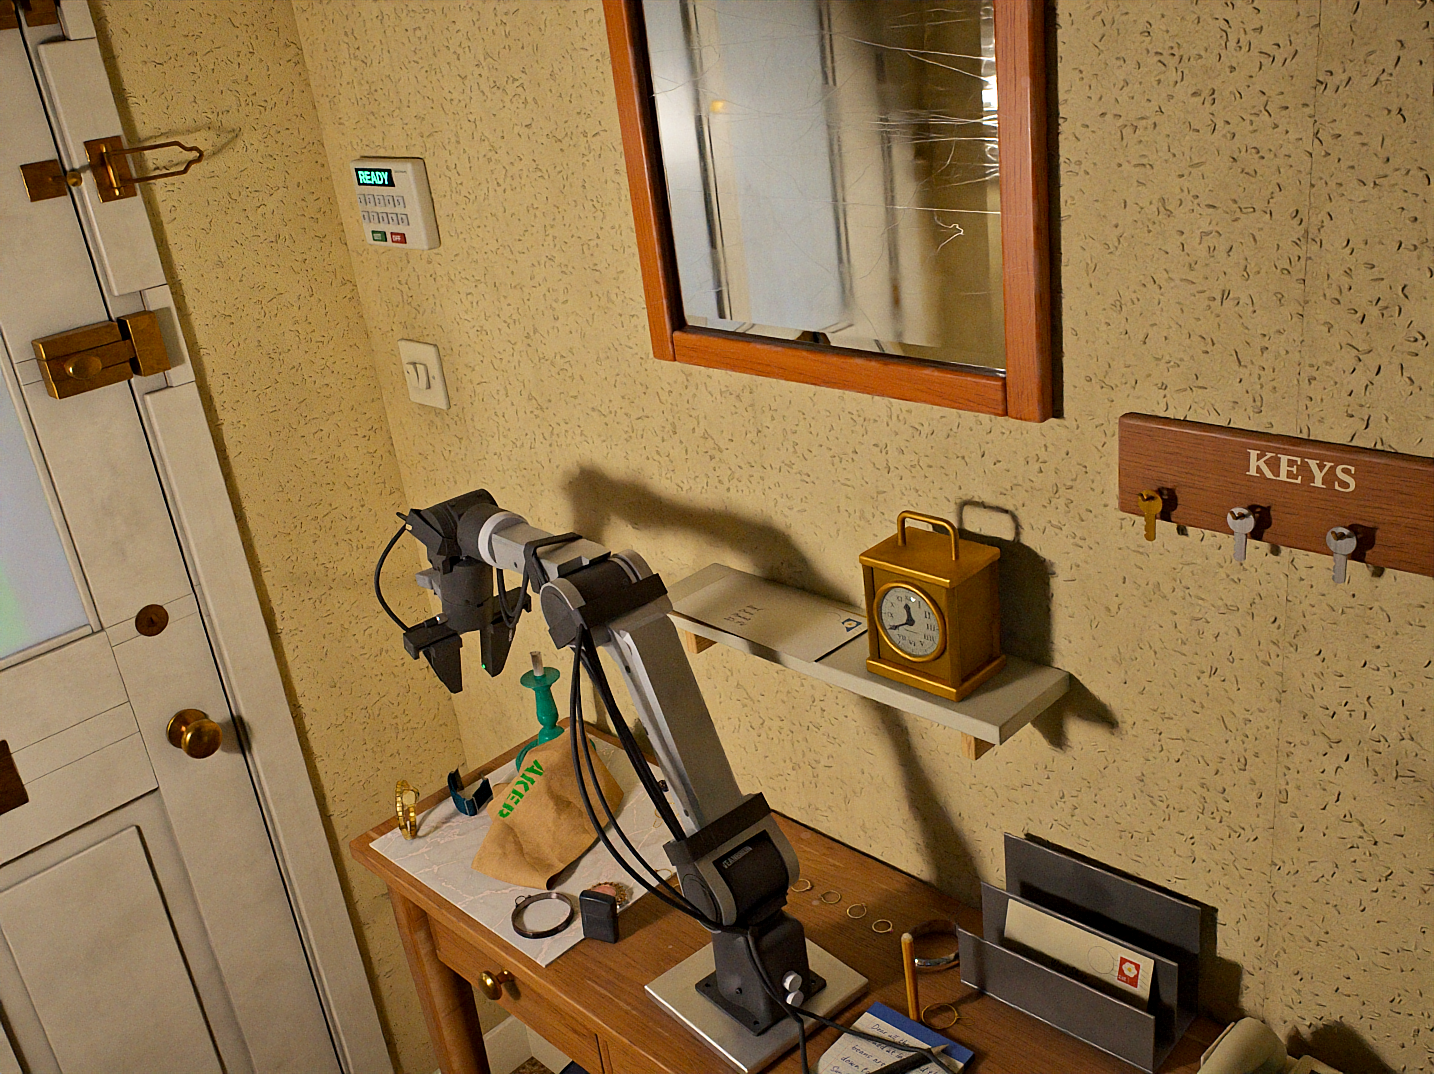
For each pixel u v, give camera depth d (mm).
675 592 1372
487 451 1683
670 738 1156
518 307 1519
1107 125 931
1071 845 1208
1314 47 816
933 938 1284
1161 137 906
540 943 1341
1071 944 1158
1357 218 835
